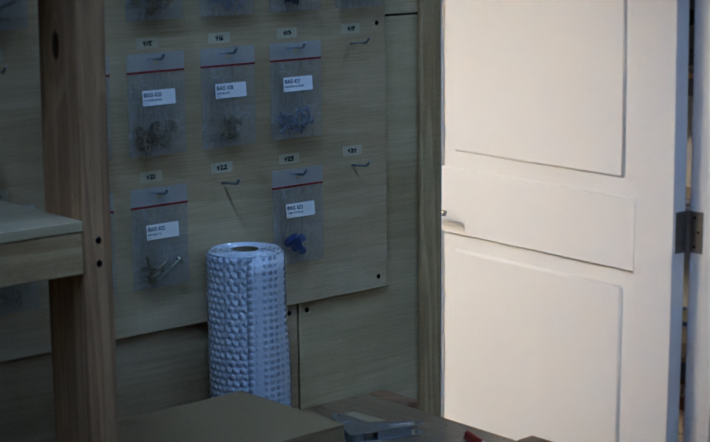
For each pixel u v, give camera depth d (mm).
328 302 2785
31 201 2382
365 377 2860
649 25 3563
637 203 3653
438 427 2667
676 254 3600
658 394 3669
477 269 4095
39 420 2454
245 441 2233
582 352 3845
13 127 2348
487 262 4064
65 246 1909
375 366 2871
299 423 2310
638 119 3621
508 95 3937
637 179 3645
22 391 2429
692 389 3655
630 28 3622
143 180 2501
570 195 3811
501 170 3997
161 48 2491
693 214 3594
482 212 4051
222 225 2607
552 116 3832
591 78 3722
